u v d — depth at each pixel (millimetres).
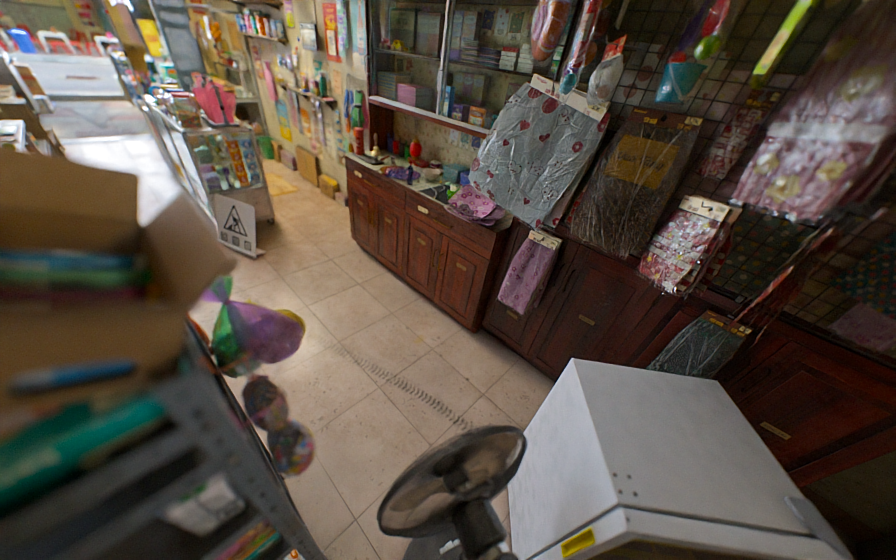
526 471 1199
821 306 933
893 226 787
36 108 4626
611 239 1167
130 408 338
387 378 1798
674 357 1228
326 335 2004
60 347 270
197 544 565
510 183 1320
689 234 977
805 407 1054
